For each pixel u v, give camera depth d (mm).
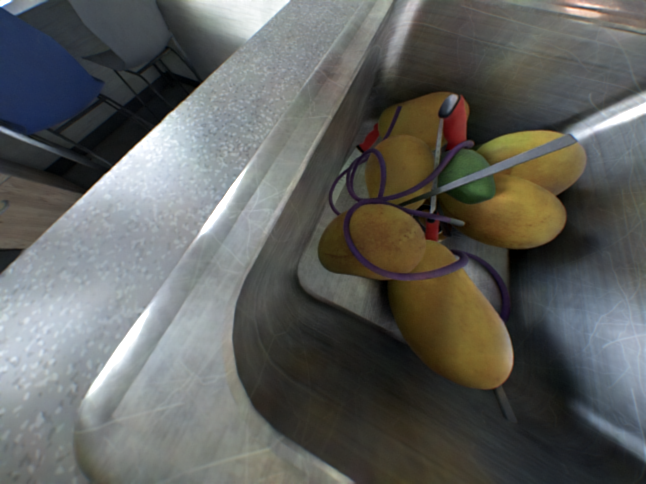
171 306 68
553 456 115
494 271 227
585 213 186
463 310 131
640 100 178
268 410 62
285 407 67
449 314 134
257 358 77
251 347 78
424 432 86
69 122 739
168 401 58
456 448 85
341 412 76
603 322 149
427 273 147
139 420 56
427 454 75
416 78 254
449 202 223
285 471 52
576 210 194
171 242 81
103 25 663
